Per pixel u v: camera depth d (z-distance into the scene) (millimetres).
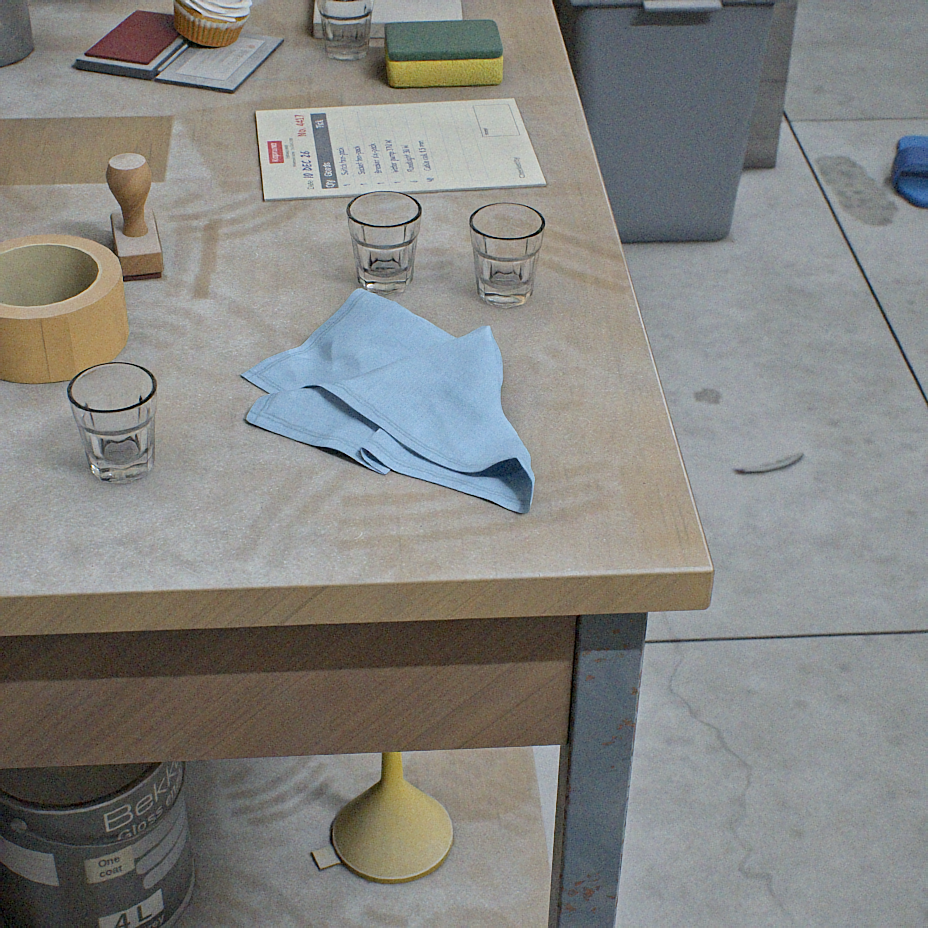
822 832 1905
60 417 1041
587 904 1133
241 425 1037
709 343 2695
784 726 2034
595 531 960
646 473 1004
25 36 1448
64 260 1117
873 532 2326
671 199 2888
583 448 1022
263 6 1551
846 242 2970
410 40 1416
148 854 1419
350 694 1008
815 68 3525
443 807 1593
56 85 1414
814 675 2103
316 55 1468
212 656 983
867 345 2696
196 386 1069
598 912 1139
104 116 1369
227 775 1631
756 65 2744
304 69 1445
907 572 2260
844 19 3731
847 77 3492
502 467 1004
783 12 2984
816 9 3773
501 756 1655
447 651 993
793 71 3512
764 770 1978
